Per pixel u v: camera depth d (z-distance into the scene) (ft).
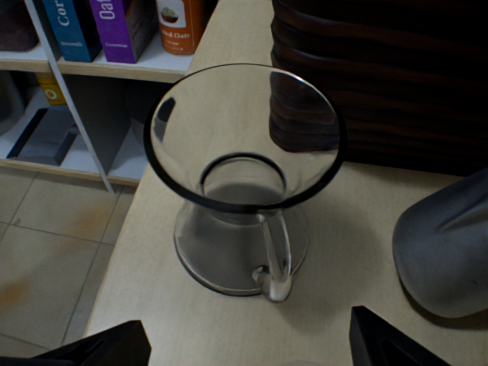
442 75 0.642
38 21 2.103
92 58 2.367
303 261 0.752
